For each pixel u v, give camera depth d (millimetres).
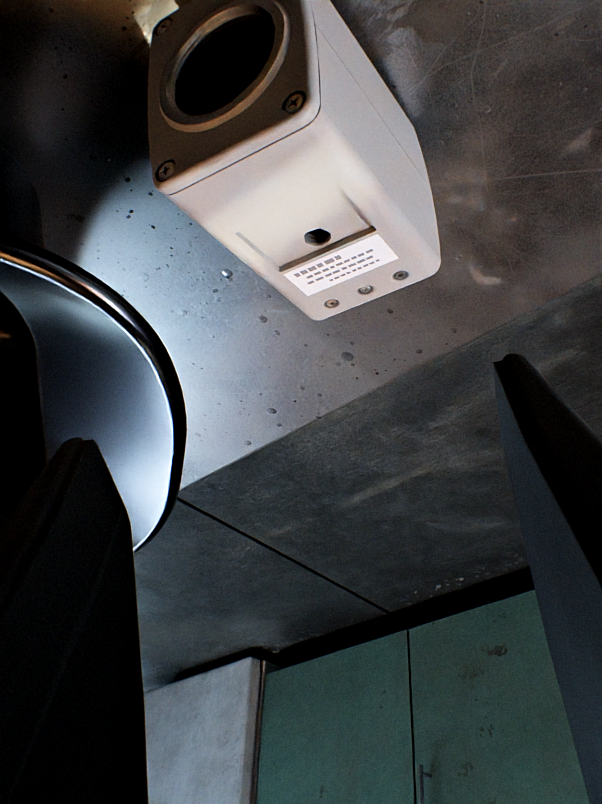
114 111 210
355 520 2055
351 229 173
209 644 2691
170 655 2768
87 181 227
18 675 60
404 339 276
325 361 285
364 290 192
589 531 54
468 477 1893
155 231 240
